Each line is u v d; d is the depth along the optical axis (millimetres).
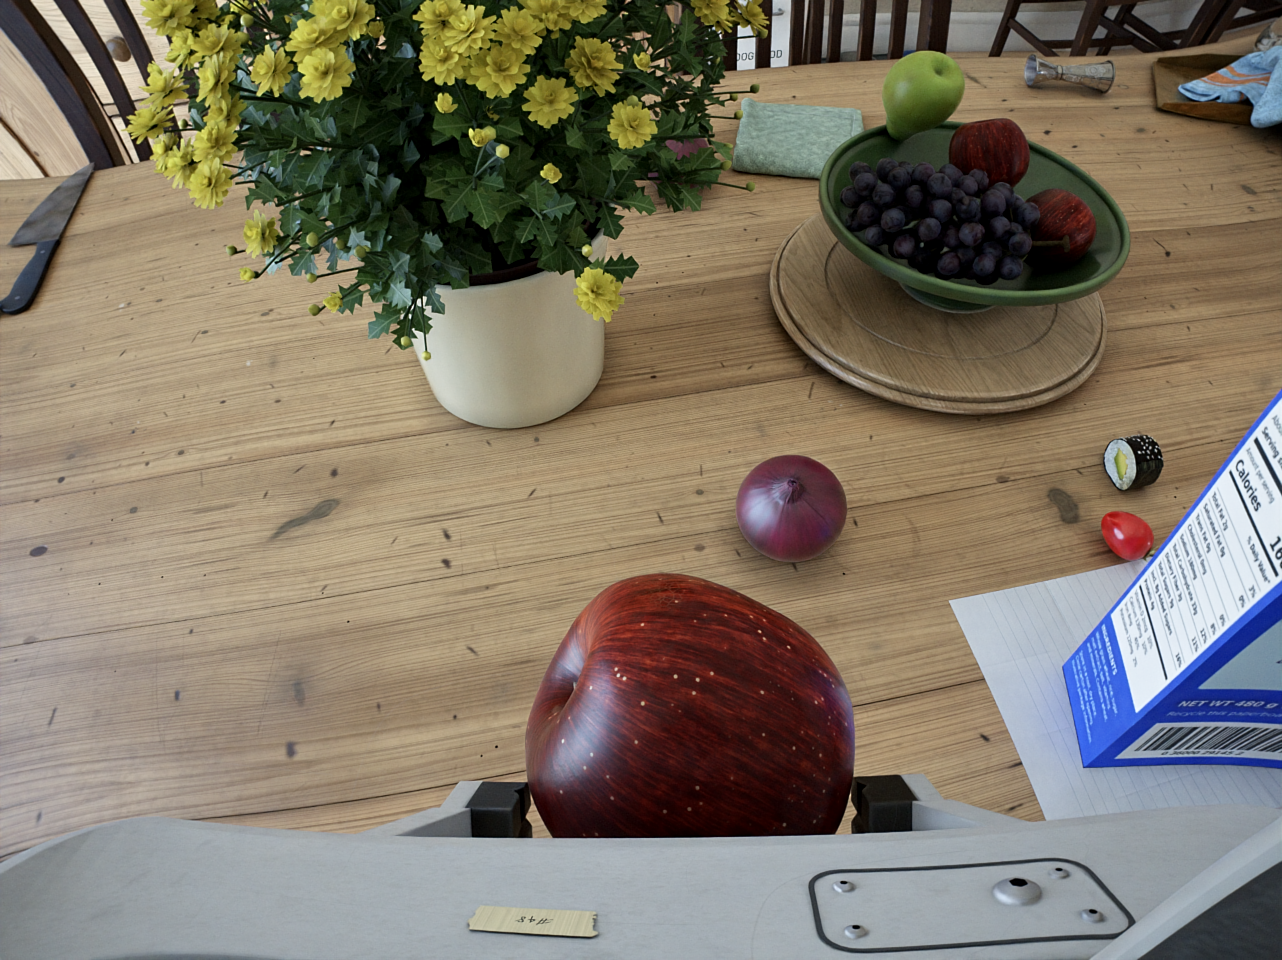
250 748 496
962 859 104
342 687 523
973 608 550
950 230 603
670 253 810
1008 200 603
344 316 759
